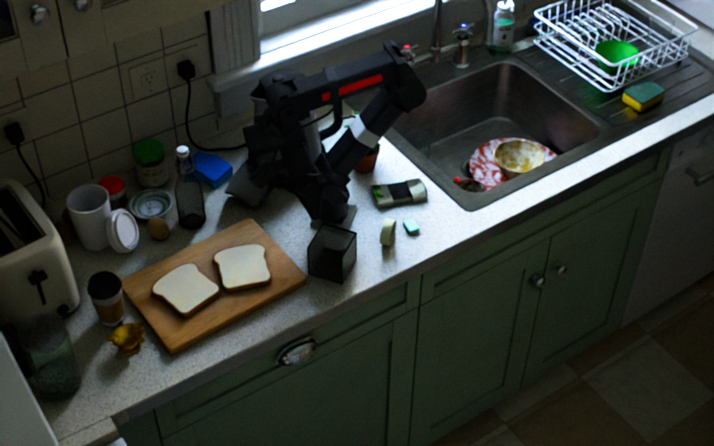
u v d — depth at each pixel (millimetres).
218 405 1954
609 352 2992
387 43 1887
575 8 2745
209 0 1702
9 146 2001
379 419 2391
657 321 3084
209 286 1921
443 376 2451
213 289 1915
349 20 2378
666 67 2547
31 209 1849
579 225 2386
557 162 2246
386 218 2035
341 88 1851
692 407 2835
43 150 2065
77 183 2171
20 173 2064
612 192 2396
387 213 2122
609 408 2837
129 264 2007
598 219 2426
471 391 2594
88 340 1857
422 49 2571
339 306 1938
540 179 2205
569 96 2435
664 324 3074
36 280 1752
